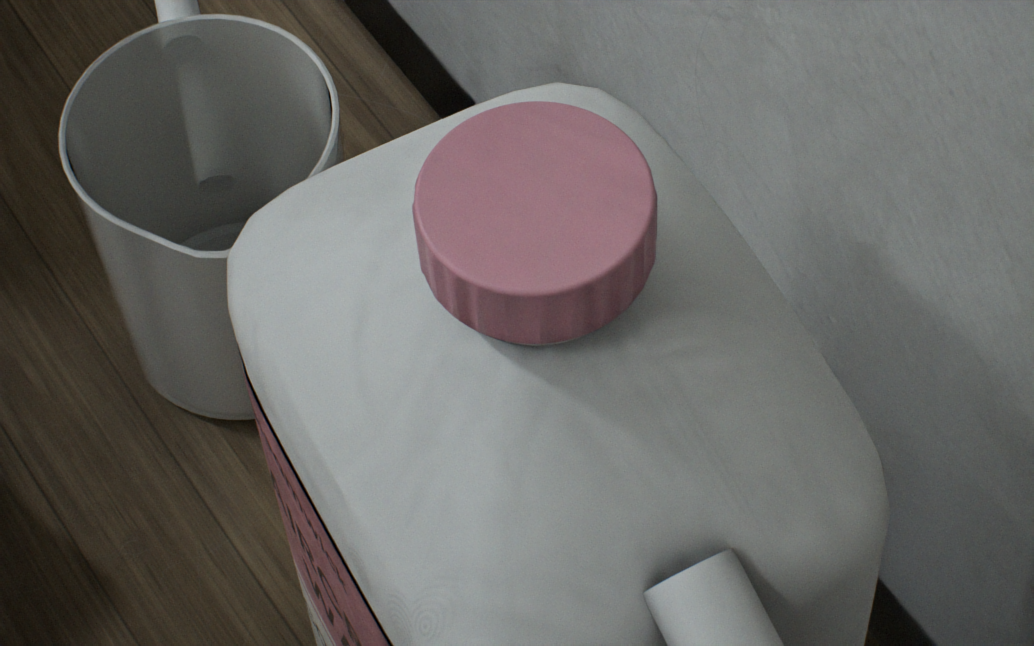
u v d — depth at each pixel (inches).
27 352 30.72
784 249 28.27
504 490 18.32
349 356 19.23
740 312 19.33
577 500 18.33
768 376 19.07
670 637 18.29
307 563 22.73
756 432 18.80
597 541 18.36
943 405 26.57
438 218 17.88
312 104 28.84
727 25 26.51
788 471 18.86
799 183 26.94
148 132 29.51
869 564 19.42
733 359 18.91
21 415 30.16
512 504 18.31
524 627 18.27
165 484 29.56
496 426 18.35
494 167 18.15
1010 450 25.64
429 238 17.78
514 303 17.63
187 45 28.65
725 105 27.67
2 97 33.19
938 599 29.61
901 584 30.46
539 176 18.09
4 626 28.43
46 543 29.09
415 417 18.69
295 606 28.57
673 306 18.77
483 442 18.38
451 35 35.05
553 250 17.70
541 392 18.31
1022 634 27.86
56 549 29.04
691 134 29.01
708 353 18.79
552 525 18.30
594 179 18.07
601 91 21.61
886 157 24.70
